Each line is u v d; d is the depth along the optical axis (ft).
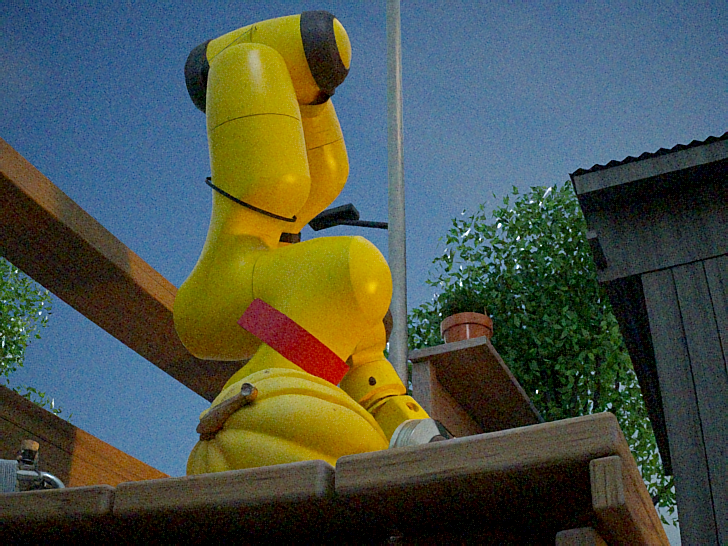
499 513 1.110
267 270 2.733
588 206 12.026
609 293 12.127
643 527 1.032
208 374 4.026
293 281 2.660
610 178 11.180
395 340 5.754
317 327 2.607
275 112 2.847
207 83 2.974
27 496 1.269
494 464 0.962
